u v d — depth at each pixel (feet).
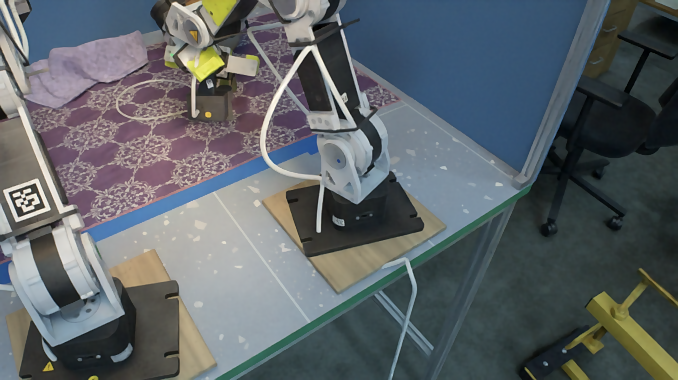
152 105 2.917
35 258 1.303
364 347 4.843
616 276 5.612
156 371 1.589
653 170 7.214
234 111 2.856
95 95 2.989
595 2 1.786
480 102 2.593
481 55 2.453
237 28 2.112
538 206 6.506
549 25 2.052
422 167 2.557
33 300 1.296
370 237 2.090
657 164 7.336
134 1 3.486
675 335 4.988
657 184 6.958
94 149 2.574
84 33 3.396
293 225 2.167
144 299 1.805
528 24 2.141
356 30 3.289
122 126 2.742
